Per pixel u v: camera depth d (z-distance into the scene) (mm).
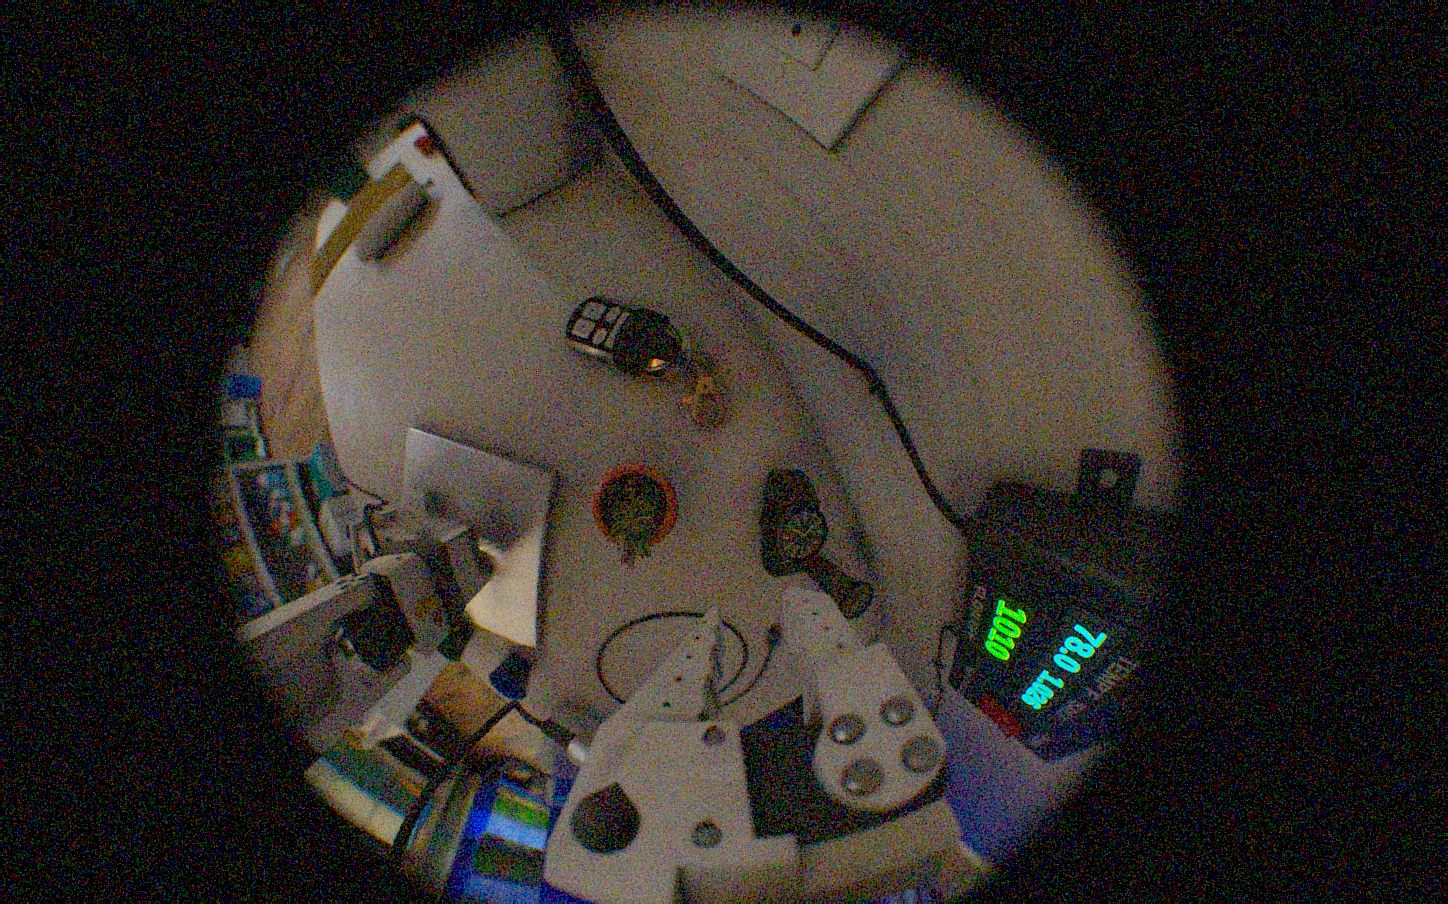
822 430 216
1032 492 51
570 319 154
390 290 102
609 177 137
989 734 98
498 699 1106
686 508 210
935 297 60
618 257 164
